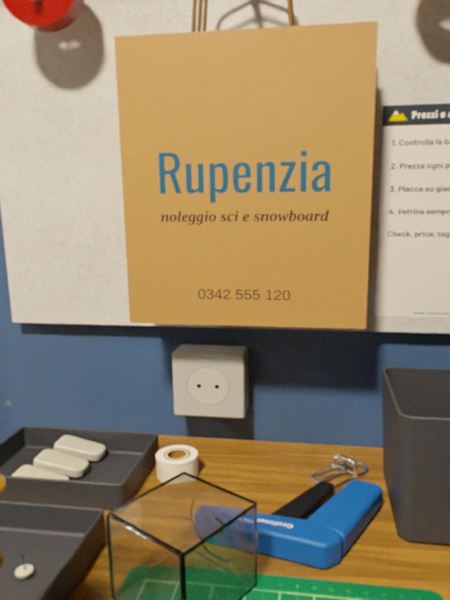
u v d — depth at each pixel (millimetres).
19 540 474
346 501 493
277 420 667
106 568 440
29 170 627
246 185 518
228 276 540
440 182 561
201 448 654
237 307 545
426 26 533
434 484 447
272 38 486
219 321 551
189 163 522
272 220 521
